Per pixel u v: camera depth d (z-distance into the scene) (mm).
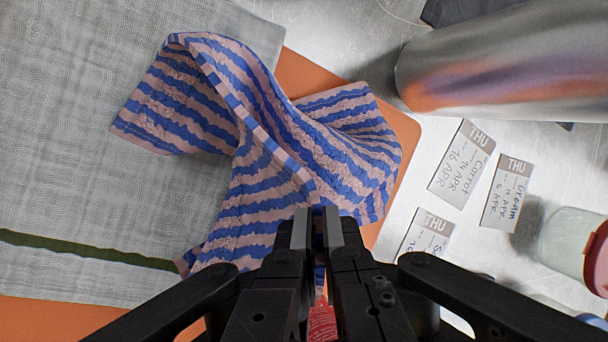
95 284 205
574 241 376
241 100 190
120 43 191
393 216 283
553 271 371
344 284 82
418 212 291
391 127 267
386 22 255
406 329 60
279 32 218
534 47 151
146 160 205
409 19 261
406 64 242
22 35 175
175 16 198
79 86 187
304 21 233
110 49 190
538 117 172
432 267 86
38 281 194
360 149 199
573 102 145
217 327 89
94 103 191
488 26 180
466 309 72
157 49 198
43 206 190
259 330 63
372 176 197
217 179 218
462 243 316
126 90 196
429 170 289
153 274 216
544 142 335
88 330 212
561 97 148
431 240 300
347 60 248
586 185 369
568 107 150
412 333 59
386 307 66
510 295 73
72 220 196
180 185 214
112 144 197
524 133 323
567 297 388
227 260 177
